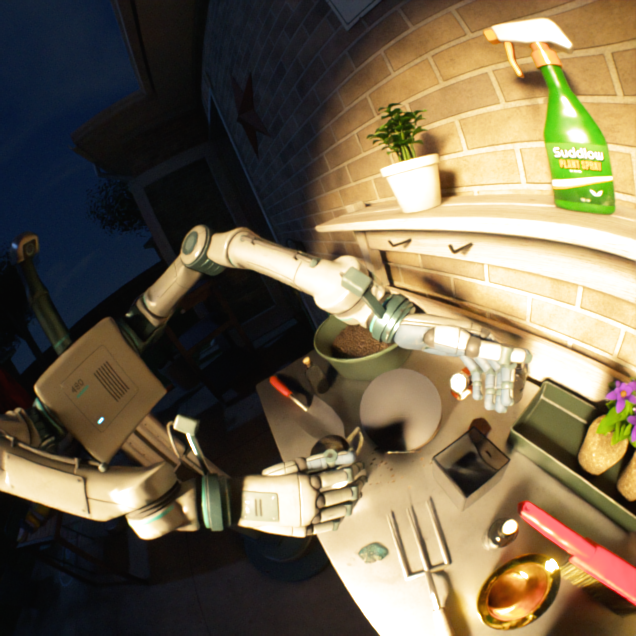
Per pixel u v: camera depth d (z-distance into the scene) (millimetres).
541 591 76
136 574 713
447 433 373
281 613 580
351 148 584
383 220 380
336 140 612
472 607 120
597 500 125
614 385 162
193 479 211
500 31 77
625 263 141
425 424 359
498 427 335
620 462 141
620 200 134
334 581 707
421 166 294
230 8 404
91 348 373
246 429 1775
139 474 166
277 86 646
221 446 1691
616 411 129
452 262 520
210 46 778
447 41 190
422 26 191
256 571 810
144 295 492
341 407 524
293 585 720
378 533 274
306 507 205
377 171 560
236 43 603
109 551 843
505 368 214
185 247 432
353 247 903
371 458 392
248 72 717
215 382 2173
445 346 235
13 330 3068
